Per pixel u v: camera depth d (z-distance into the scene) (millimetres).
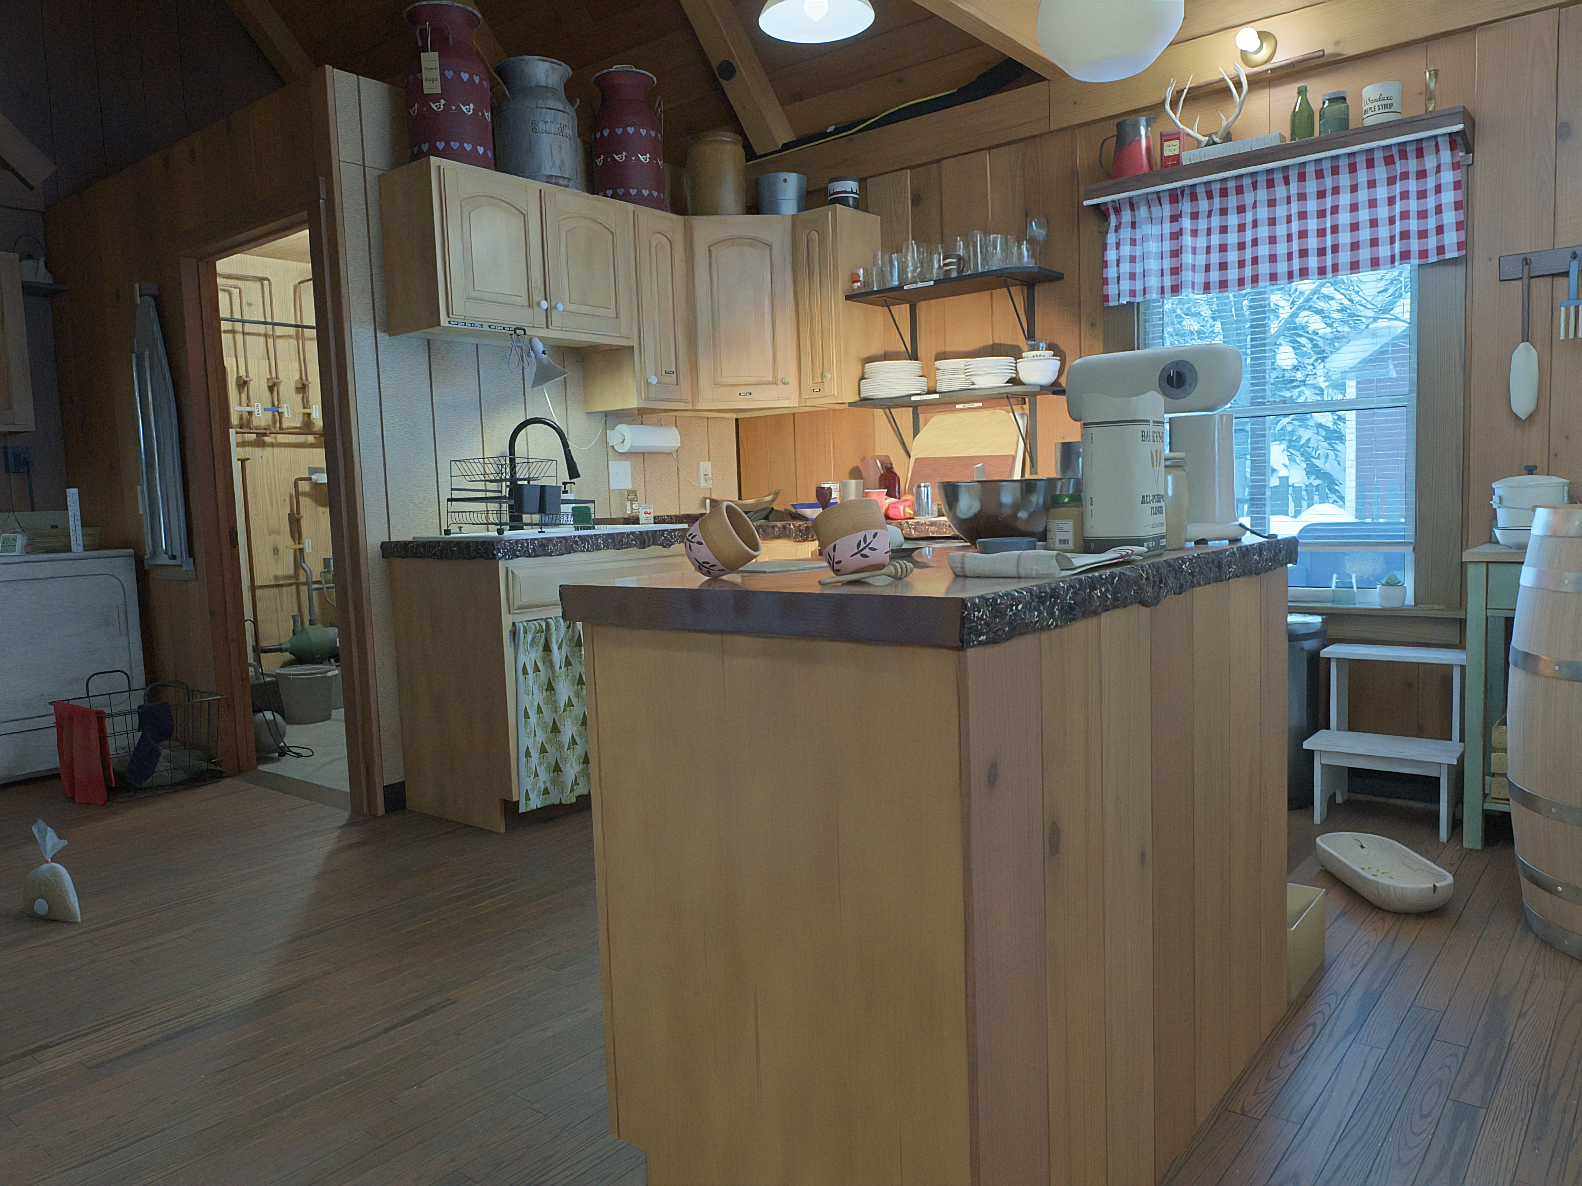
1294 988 2254
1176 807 1704
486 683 3583
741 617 1373
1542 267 3233
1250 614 1958
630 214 4273
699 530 1561
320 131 3690
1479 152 3318
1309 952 2344
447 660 3706
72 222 5014
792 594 1319
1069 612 1367
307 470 6224
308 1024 2314
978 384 4172
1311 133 3610
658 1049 1579
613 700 1571
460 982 2490
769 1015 1439
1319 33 3526
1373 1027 2134
